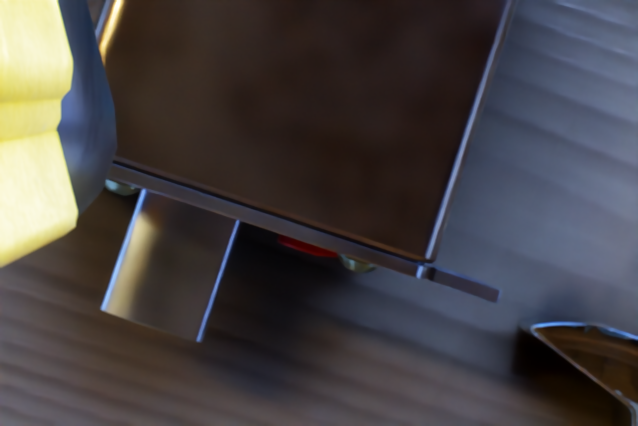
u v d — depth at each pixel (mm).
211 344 200
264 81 174
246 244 202
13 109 57
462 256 205
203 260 184
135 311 183
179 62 173
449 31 177
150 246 184
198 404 200
